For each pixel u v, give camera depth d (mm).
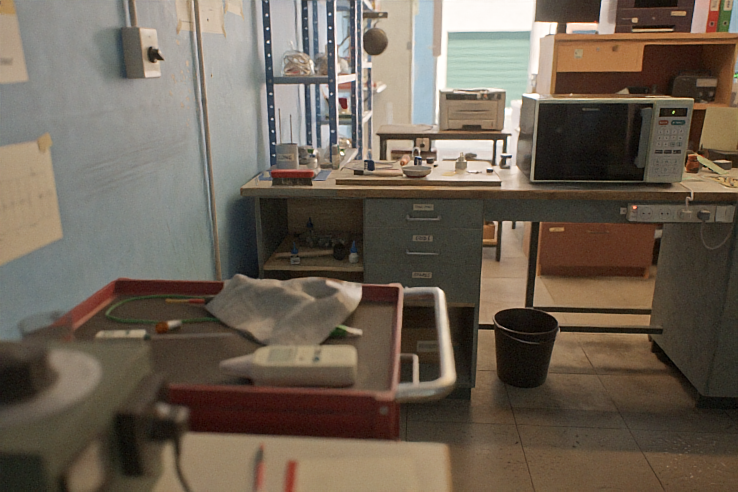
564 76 3783
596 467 1963
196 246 1802
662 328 2592
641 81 3755
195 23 1743
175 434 595
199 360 950
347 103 4353
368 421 813
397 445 737
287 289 1112
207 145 1843
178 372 914
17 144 982
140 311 1143
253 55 2396
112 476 567
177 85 1638
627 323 3053
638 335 2917
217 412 829
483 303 3323
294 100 3220
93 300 1145
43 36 1047
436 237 2117
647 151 2039
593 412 2274
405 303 2223
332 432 823
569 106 2019
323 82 2499
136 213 1409
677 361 2446
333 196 2089
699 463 1980
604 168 2069
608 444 2082
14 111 975
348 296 1090
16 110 979
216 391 819
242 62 2246
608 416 2247
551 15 3456
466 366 2425
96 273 1236
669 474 1928
